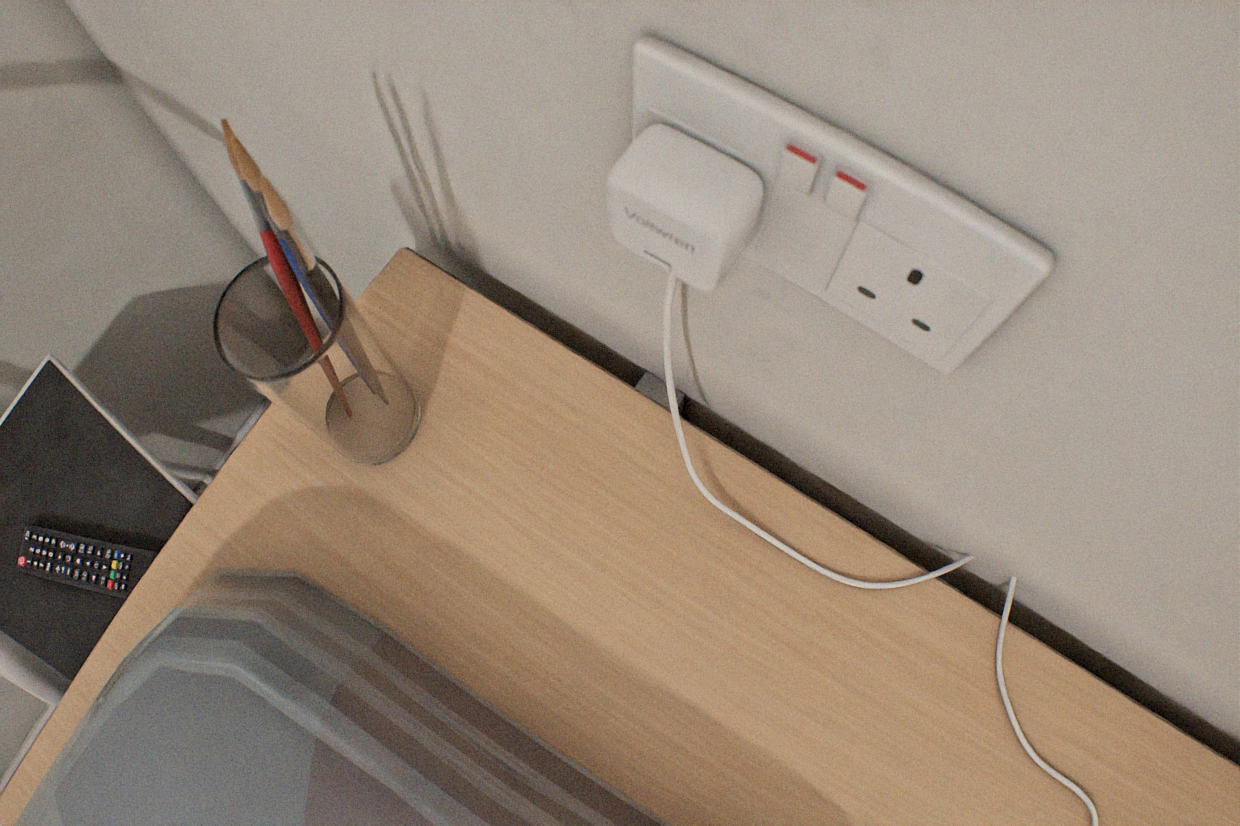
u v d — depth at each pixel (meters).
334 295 0.327
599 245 0.388
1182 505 0.258
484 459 0.456
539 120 0.320
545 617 0.424
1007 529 0.372
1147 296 0.194
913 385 0.318
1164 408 0.225
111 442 0.676
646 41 0.232
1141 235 0.180
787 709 0.404
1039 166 0.185
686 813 0.384
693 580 0.430
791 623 0.421
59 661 0.599
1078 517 0.317
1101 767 0.382
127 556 0.615
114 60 0.658
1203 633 0.323
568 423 0.464
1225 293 0.173
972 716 0.398
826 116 0.221
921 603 0.423
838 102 0.213
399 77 0.358
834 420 0.394
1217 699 0.371
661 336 0.439
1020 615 0.459
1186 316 0.189
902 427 0.355
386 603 0.426
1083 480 0.292
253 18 0.394
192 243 0.944
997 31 0.160
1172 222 0.169
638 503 0.446
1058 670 0.405
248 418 1.270
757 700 0.406
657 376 0.497
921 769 0.389
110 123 0.725
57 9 0.589
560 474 0.453
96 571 0.613
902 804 0.382
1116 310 0.207
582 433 0.462
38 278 0.740
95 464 0.668
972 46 0.169
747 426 0.476
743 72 0.226
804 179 0.233
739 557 0.434
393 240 0.595
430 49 0.320
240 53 0.450
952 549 0.439
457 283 0.498
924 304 0.253
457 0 0.277
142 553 0.619
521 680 0.411
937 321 0.256
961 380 0.292
